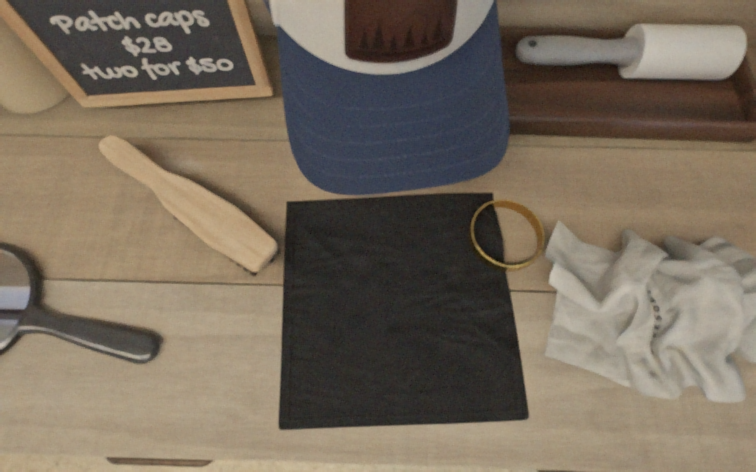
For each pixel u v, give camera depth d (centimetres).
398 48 26.3
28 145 46.8
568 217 43.4
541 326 39.4
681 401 37.0
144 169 41.8
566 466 35.2
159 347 38.3
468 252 41.9
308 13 26.0
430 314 39.7
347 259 41.7
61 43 39.8
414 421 36.3
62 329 38.2
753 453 35.5
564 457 35.4
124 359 37.5
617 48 46.2
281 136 47.1
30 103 46.9
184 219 39.8
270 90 46.8
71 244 42.5
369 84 28.8
